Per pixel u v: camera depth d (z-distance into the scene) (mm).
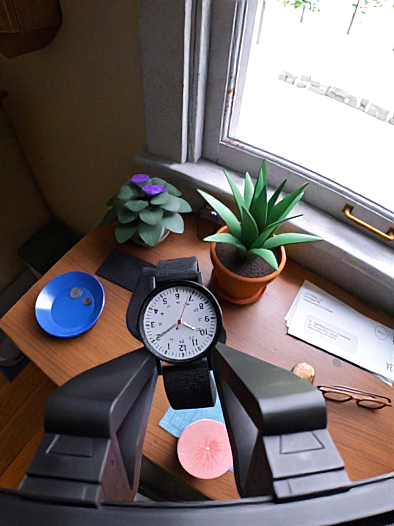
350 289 518
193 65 378
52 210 1187
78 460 55
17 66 578
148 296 119
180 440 265
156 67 392
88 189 854
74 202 986
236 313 468
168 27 329
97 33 406
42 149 830
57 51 480
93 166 741
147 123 498
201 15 311
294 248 533
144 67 402
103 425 62
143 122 523
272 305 481
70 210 1063
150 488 743
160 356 112
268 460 58
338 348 432
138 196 507
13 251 1128
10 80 638
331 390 368
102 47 425
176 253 532
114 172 708
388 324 469
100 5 360
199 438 267
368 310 484
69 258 512
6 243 1072
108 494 56
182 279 125
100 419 62
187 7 299
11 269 1162
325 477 52
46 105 641
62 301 454
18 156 924
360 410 378
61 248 1110
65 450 57
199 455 257
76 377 79
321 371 415
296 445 61
